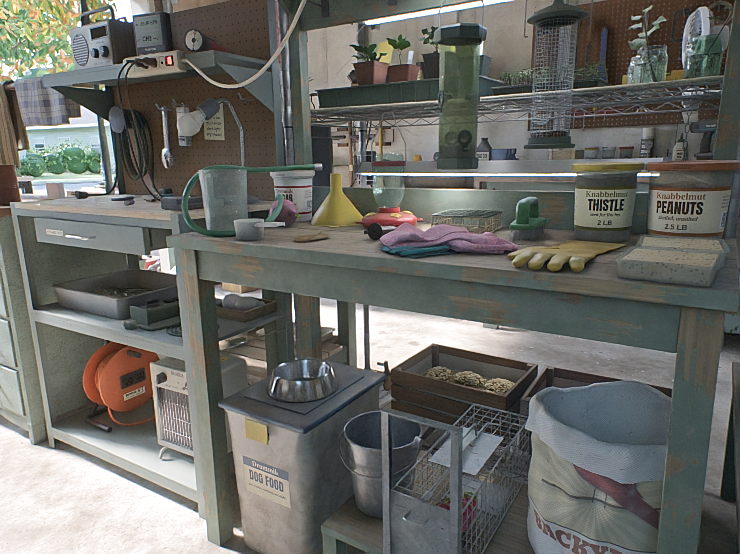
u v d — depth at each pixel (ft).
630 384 3.653
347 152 14.103
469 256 3.181
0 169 6.136
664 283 2.465
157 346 5.029
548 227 4.165
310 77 14.024
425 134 12.840
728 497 5.372
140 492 5.608
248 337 7.844
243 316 5.467
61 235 5.467
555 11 3.512
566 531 3.368
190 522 5.133
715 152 3.495
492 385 5.975
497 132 11.925
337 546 4.132
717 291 2.330
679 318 2.523
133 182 6.881
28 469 6.089
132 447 5.931
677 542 2.720
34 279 6.188
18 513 5.354
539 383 5.659
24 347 6.361
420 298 3.234
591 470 3.106
